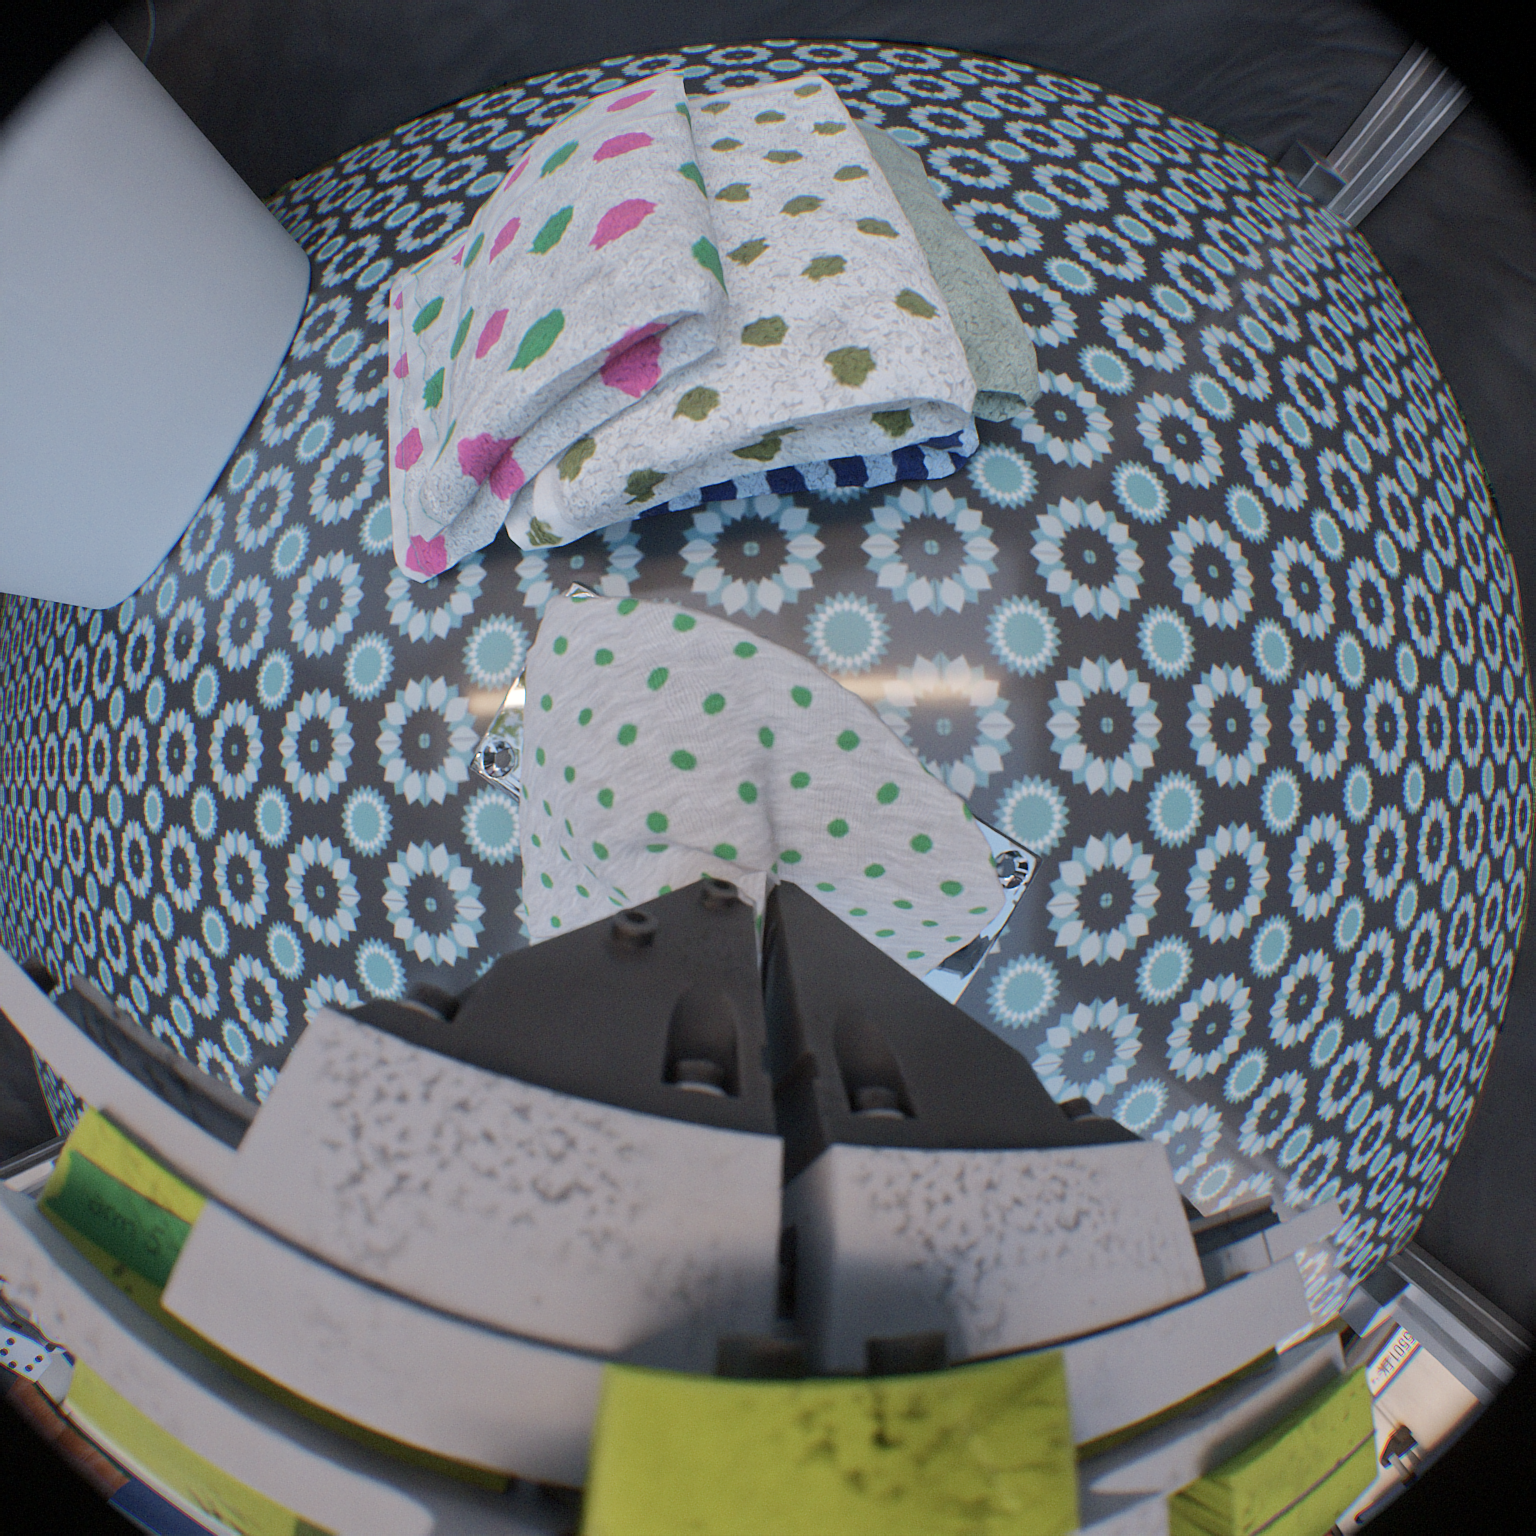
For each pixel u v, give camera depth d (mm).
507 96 178
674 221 88
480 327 123
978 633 153
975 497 154
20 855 196
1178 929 146
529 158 119
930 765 153
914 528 155
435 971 162
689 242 87
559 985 56
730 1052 56
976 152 156
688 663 99
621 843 98
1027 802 151
